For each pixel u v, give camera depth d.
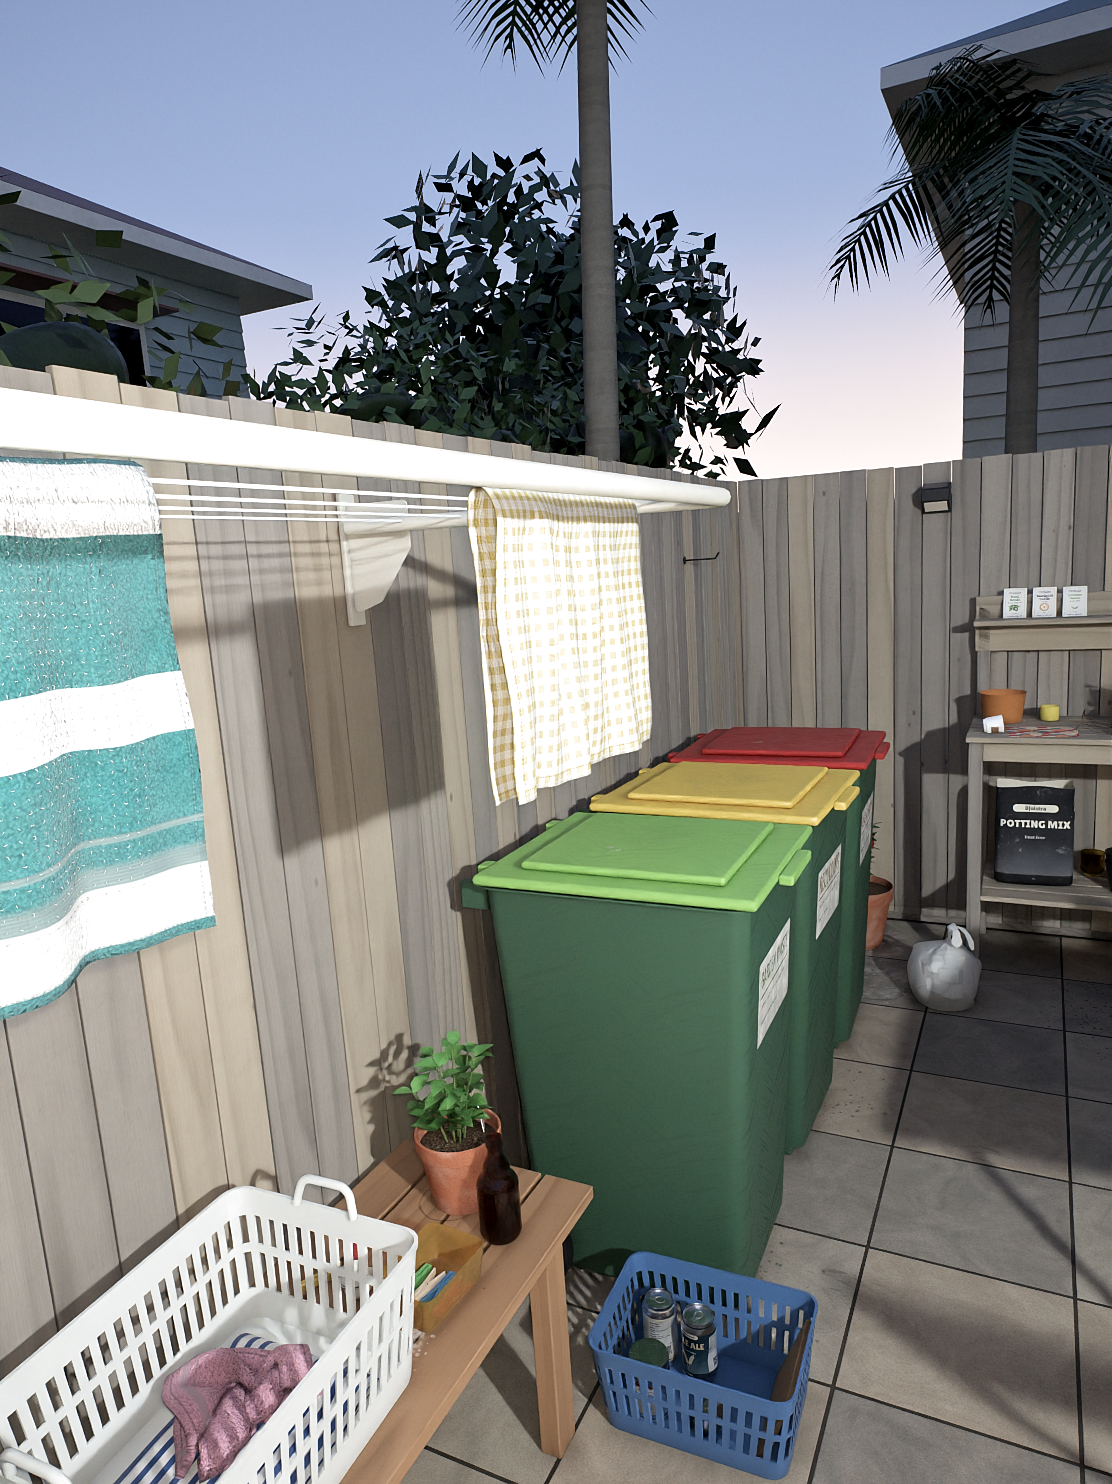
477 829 2.170
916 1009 3.211
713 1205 1.898
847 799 2.358
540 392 6.220
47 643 0.660
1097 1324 1.896
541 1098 2.016
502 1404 1.801
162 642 0.743
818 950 2.420
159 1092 1.398
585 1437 1.723
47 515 0.657
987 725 3.288
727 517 3.821
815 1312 1.749
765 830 2.061
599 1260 2.055
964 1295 1.989
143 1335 1.288
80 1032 1.278
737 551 3.957
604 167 4.786
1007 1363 1.820
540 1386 1.671
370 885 1.826
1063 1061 2.840
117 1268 1.340
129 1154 1.353
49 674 0.660
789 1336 1.816
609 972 1.871
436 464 0.696
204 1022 1.467
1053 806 3.354
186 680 1.421
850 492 3.747
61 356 2.221
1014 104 5.086
